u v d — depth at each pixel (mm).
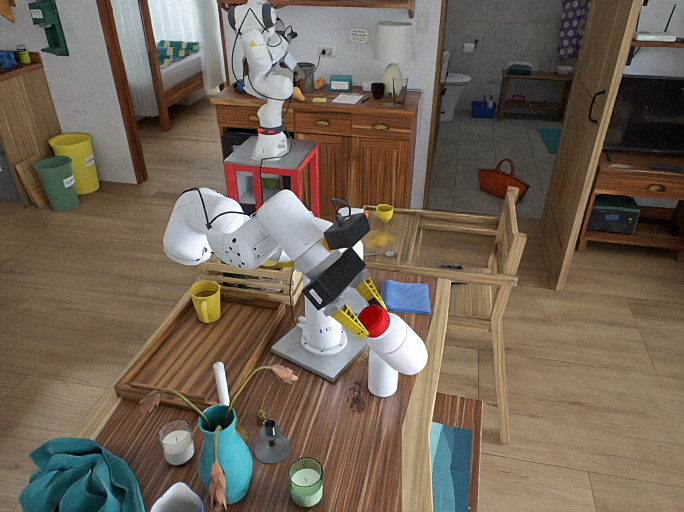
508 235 1781
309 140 2905
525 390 2316
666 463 2002
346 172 3240
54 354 2501
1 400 2257
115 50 3675
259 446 1156
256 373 1356
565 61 5419
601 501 1868
